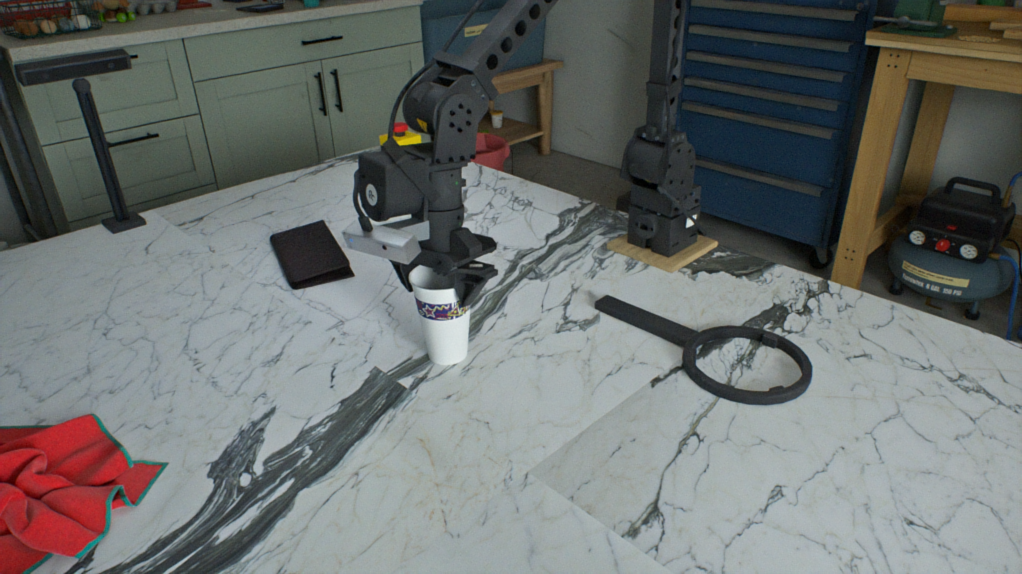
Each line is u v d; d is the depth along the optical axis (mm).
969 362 891
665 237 1127
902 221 2622
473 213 1342
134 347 961
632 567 631
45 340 981
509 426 802
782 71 2387
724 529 666
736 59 2492
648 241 1165
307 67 2715
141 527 683
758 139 2572
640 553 644
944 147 2567
